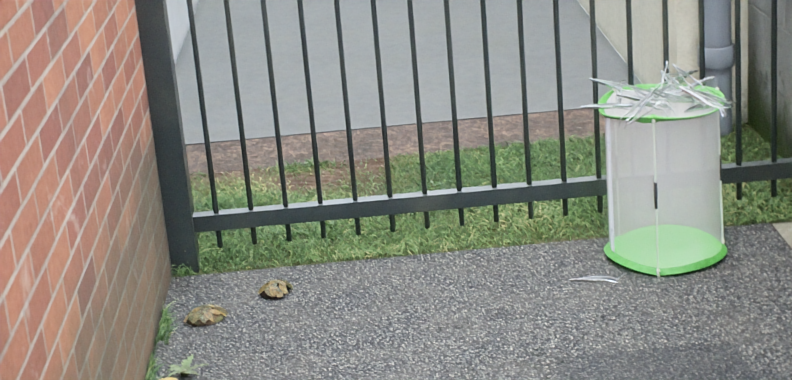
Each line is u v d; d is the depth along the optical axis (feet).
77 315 10.190
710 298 13.448
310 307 14.010
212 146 19.223
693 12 17.704
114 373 11.377
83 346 10.298
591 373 12.253
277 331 13.560
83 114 11.077
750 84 17.883
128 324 12.201
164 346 13.463
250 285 14.643
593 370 12.300
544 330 13.103
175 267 15.059
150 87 14.464
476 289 14.079
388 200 14.979
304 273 14.817
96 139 11.517
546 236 15.084
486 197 15.004
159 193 14.684
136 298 12.720
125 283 12.236
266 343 13.336
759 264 14.079
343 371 12.671
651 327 12.980
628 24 14.537
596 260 14.501
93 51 11.742
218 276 14.936
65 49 10.624
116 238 12.003
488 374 12.390
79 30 11.230
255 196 17.079
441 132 18.954
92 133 11.371
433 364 12.652
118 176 12.371
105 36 12.369
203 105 14.650
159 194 14.678
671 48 18.146
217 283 14.765
